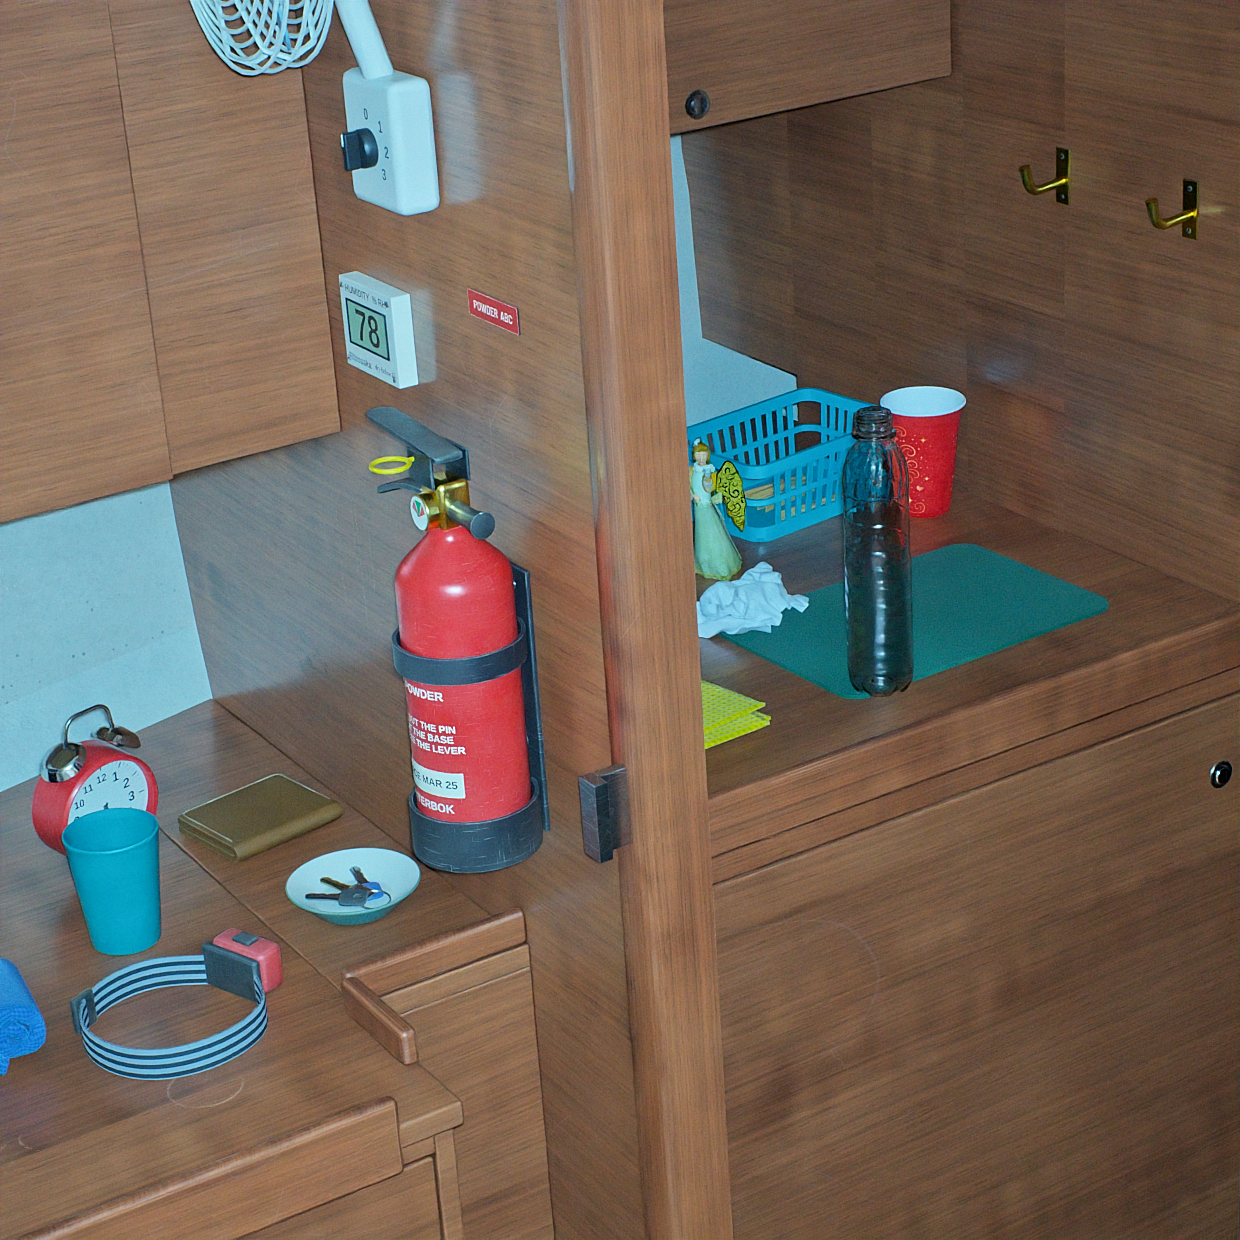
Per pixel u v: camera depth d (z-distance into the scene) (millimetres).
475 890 2196
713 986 1965
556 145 1771
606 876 1989
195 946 2164
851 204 2683
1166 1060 2429
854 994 2193
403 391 2065
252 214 2081
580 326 1782
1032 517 2568
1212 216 2256
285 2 1770
